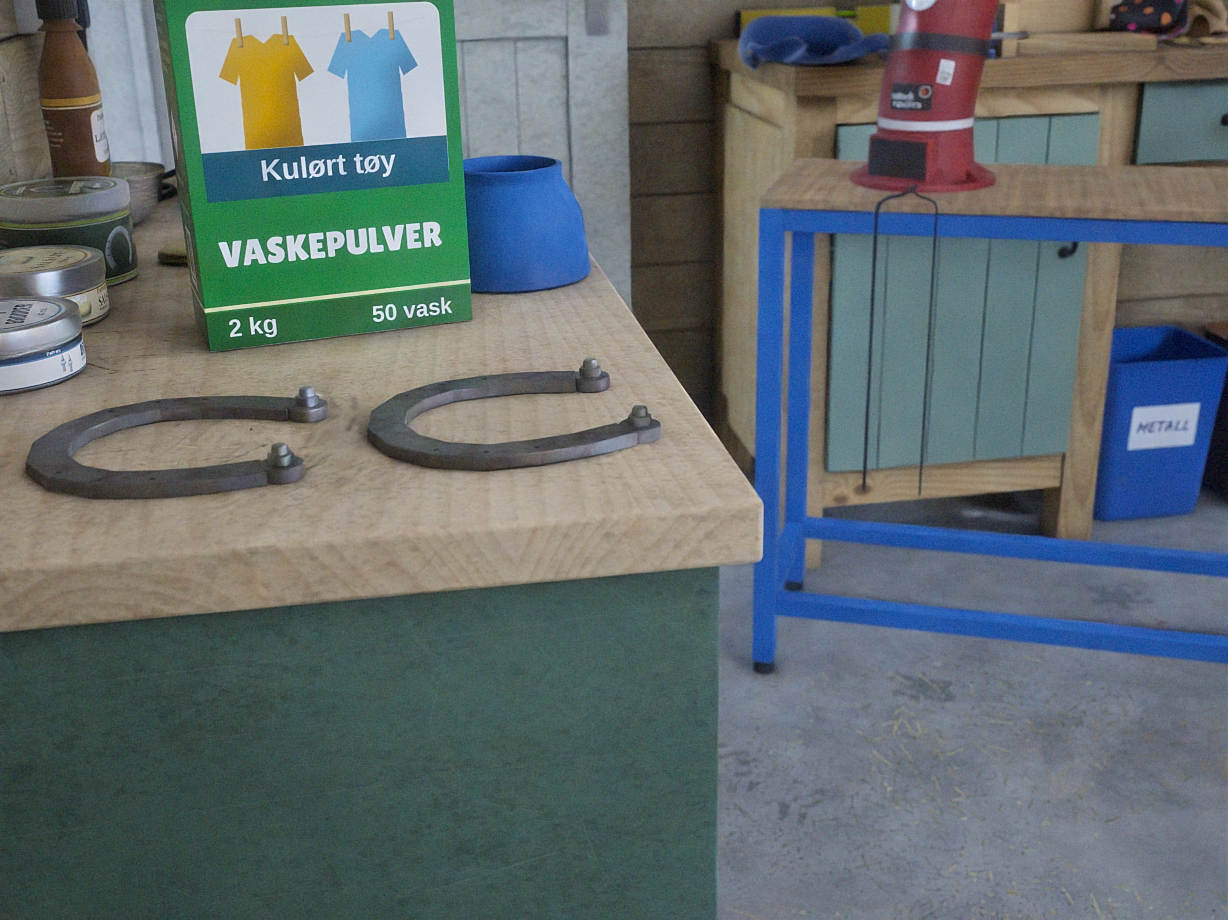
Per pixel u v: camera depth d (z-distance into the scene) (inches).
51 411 33.01
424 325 39.13
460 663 27.58
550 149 104.00
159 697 26.79
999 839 72.00
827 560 103.56
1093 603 96.20
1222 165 96.55
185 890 28.38
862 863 70.44
